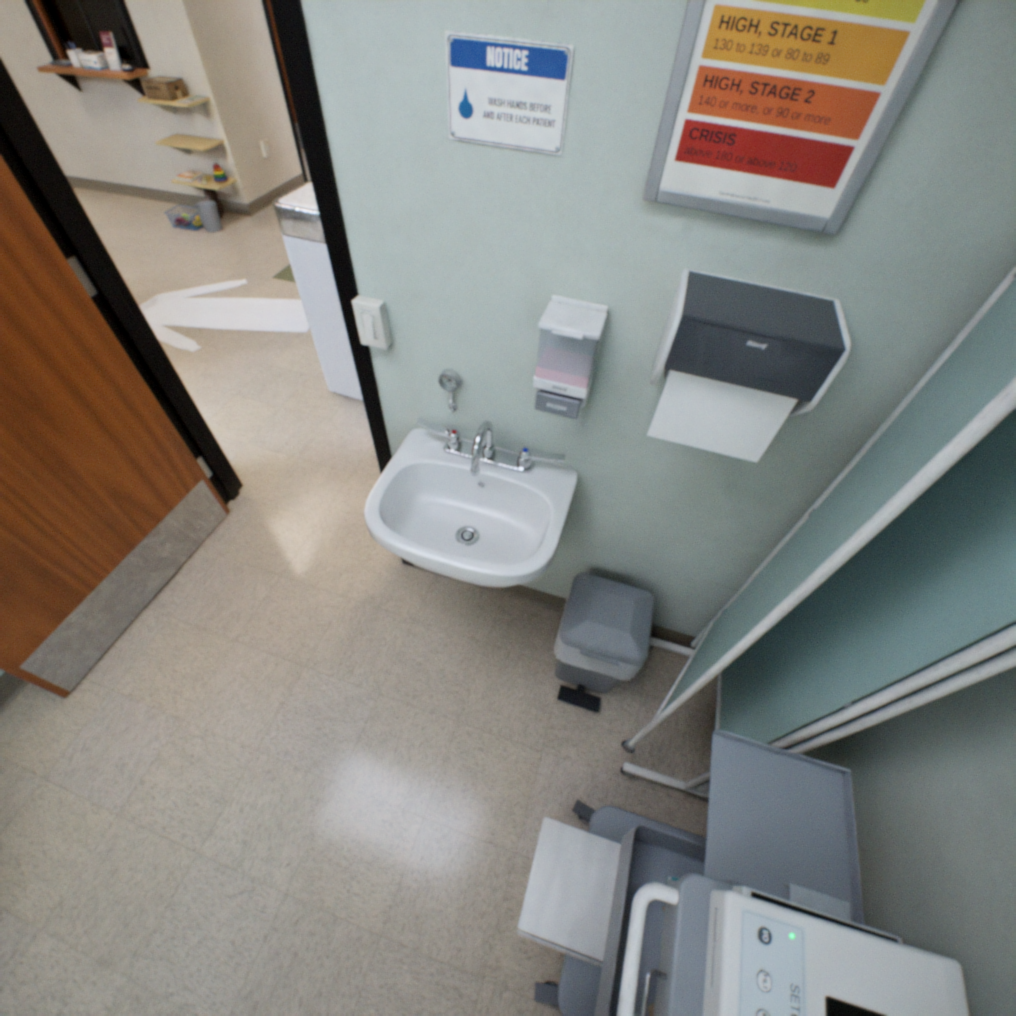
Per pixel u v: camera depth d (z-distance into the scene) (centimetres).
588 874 125.7
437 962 128.1
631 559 155.9
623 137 73.6
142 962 124.2
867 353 86.3
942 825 83.6
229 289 339.3
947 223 68.7
